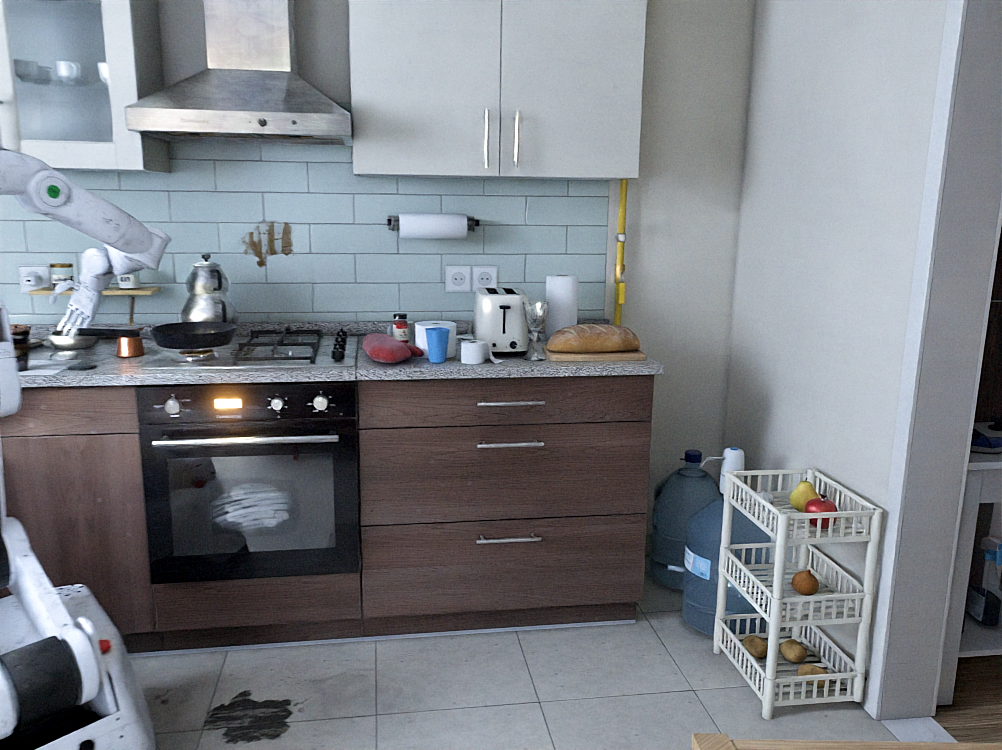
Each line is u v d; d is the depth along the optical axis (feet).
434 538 8.226
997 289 10.681
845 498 7.837
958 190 6.443
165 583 7.825
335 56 8.937
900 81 6.928
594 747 6.959
